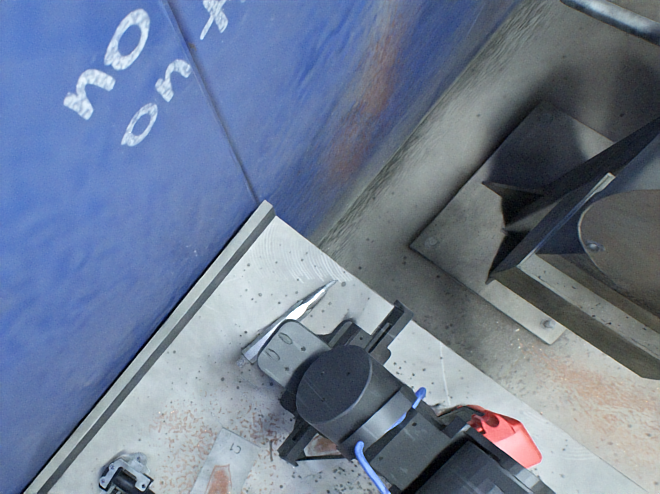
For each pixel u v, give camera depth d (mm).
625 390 1365
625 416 1364
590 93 1393
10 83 217
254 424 655
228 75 361
